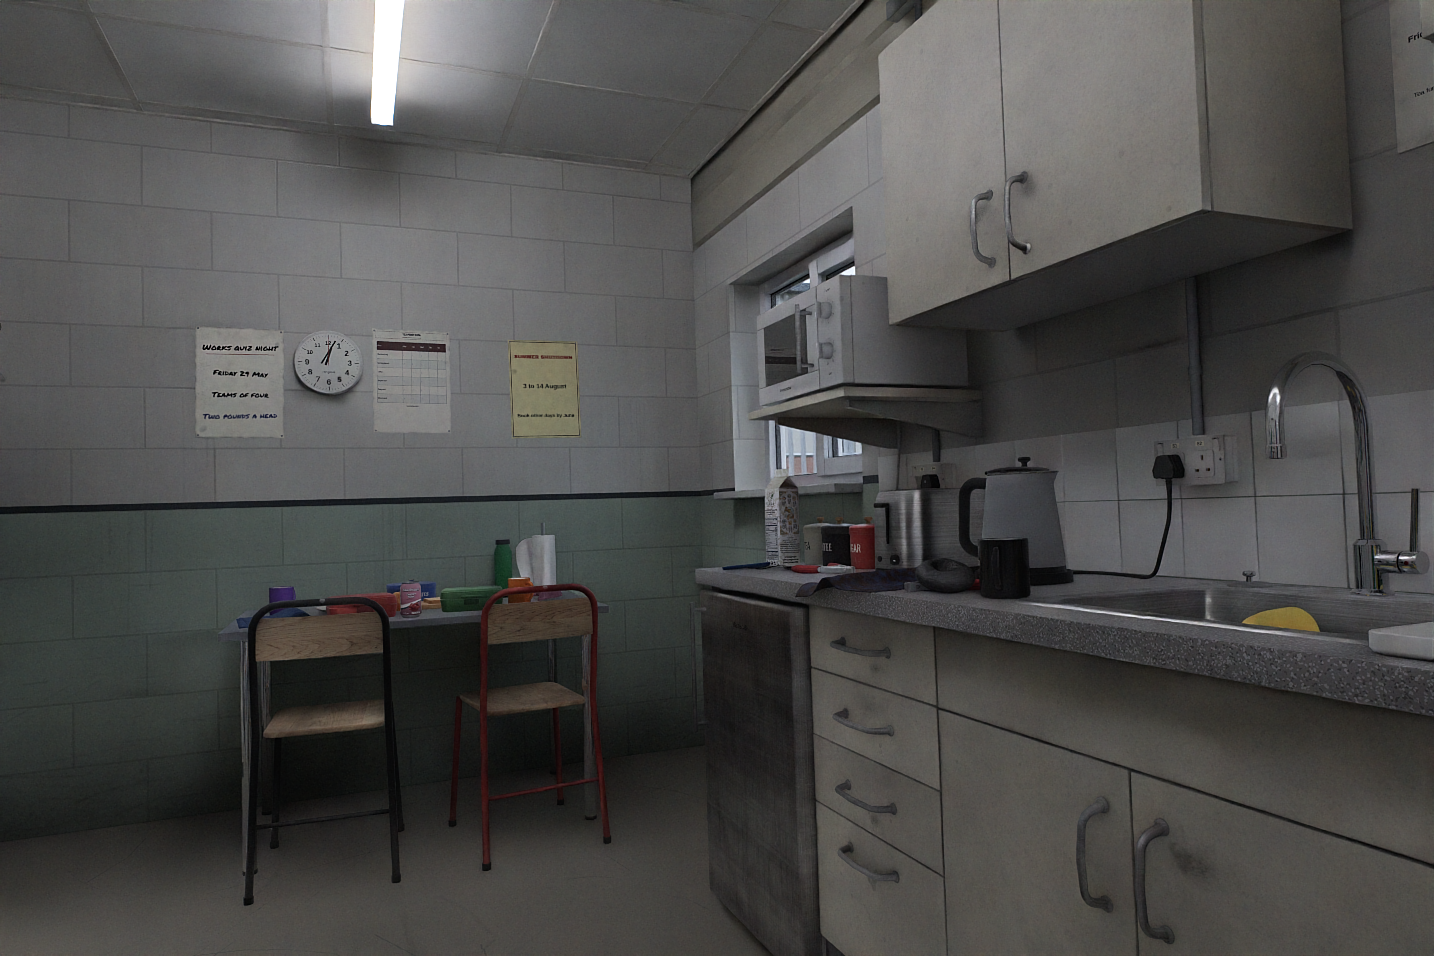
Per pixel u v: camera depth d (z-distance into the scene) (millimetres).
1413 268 1323
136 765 3206
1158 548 1743
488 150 3742
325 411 3490
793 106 3168
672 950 2148
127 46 2845
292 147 3487
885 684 1642
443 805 3291
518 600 3171
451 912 2394
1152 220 1335
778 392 2369
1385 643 842
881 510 1990
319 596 3454
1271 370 1529
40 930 2366
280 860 2804
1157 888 1088
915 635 1551
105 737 3175
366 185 3583
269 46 2872
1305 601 1357
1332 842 891
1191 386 1649
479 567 3683
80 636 3160
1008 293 1725
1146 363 1770
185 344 3321
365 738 3493
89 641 3169
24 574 3107
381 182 3605
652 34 2874
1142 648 1054
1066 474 1964
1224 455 1568
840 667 1794
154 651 3242
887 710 1637
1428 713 774
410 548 3586
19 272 3139
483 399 3719
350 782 3466
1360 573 1310
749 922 2138
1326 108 1363
